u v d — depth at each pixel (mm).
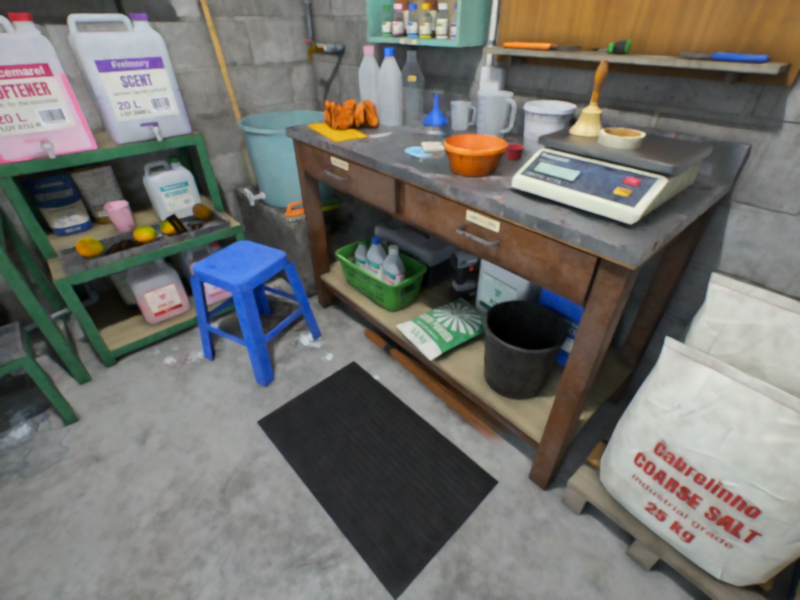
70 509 1187
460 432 1402
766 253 1040
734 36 913
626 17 1050
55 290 1871
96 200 1728
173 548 1099
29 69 1287
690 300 1225
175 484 1249
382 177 1195
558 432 1076
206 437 1388
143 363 1683
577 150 903
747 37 898
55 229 1671
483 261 1493
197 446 1359
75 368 1544
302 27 2098
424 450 1336
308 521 1157
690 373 866
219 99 1984
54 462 1311
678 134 1065
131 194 1908
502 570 1054
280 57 2089
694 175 926
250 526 1146
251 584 1029
